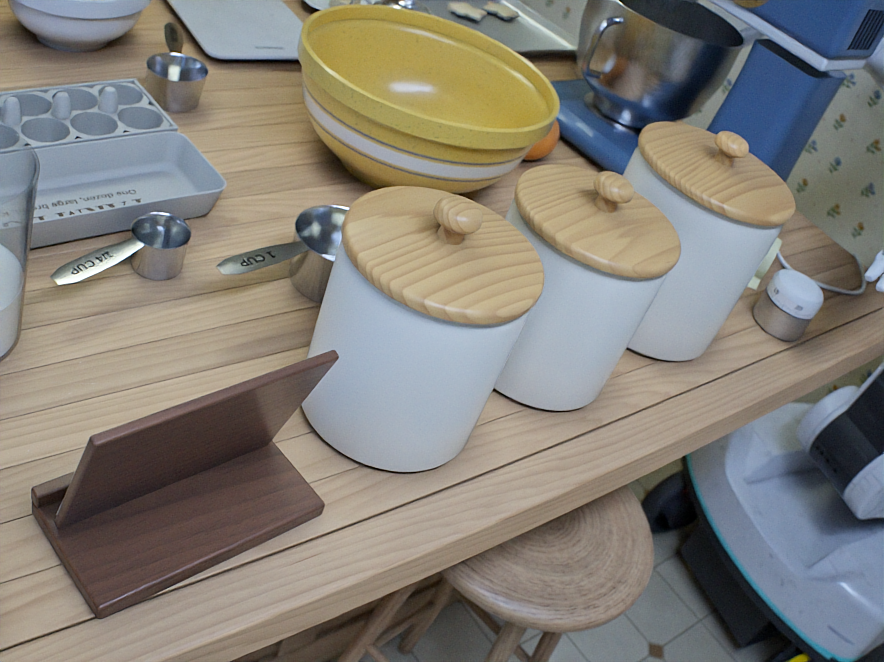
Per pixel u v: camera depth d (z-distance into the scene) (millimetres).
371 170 892
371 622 1236
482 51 1038
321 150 981
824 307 1059
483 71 1040
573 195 712
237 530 565
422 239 599
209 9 1146
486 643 1652
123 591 508
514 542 1040
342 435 643
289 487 604
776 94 991
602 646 1718
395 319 572
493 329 584
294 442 655
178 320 715
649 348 852
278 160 940
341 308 601
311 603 563
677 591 1880
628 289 678
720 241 772
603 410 785
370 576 589
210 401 481
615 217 702
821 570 1566
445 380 599
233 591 547
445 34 1043
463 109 1056
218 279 767
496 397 757
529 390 742
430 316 567
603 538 1083
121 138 823
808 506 1740
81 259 681
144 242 761
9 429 585
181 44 994
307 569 576
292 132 993
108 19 956
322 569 579
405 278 566
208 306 738
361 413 624
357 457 649
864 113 1993
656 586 1875
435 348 579
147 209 767
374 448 639
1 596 495
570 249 660
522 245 636
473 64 1043
